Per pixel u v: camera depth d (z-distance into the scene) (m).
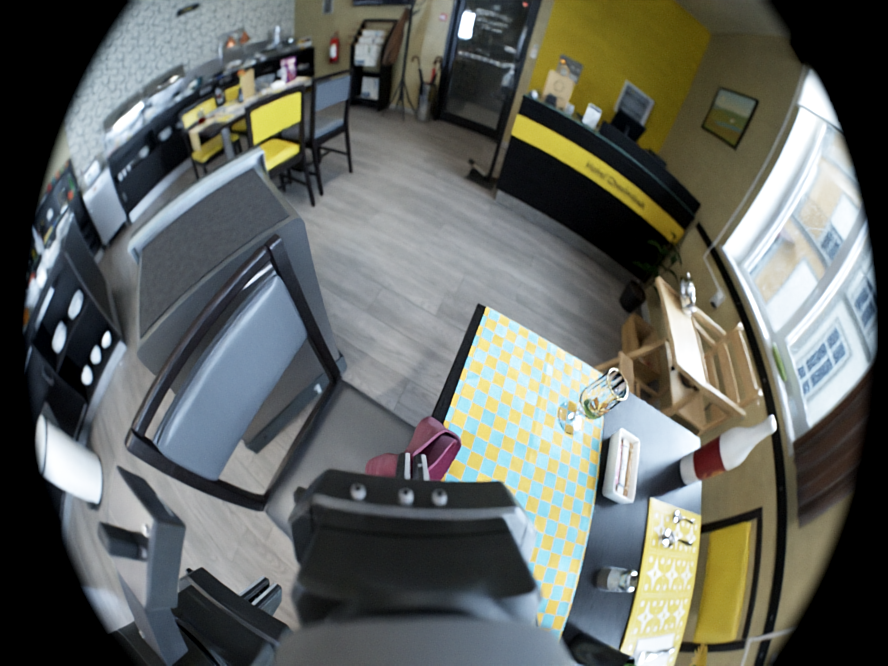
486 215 2.081
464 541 0.080
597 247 2.033
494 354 0.491
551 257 1.990
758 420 0.548
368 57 2.529
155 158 1.254
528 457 0.402
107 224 0.849
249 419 0.410
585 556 0.324
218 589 0.089
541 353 0.515
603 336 1.677
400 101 3.174
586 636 0.232
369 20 2.270
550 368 0.502
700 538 0.630
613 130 1.350
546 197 1.967
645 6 1.034
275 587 0.145
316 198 1.795
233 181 0.579
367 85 3.046
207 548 0.577
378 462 0.284
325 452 0.586
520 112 1.584
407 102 3.157
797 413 0.350
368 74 2.935
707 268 1.195
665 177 1.337
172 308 0.342
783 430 0.372
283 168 1.326
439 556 0.072
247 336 0.368
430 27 2.253
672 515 0.360
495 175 2.553
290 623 0.562
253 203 0.537
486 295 1.611
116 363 0.683
